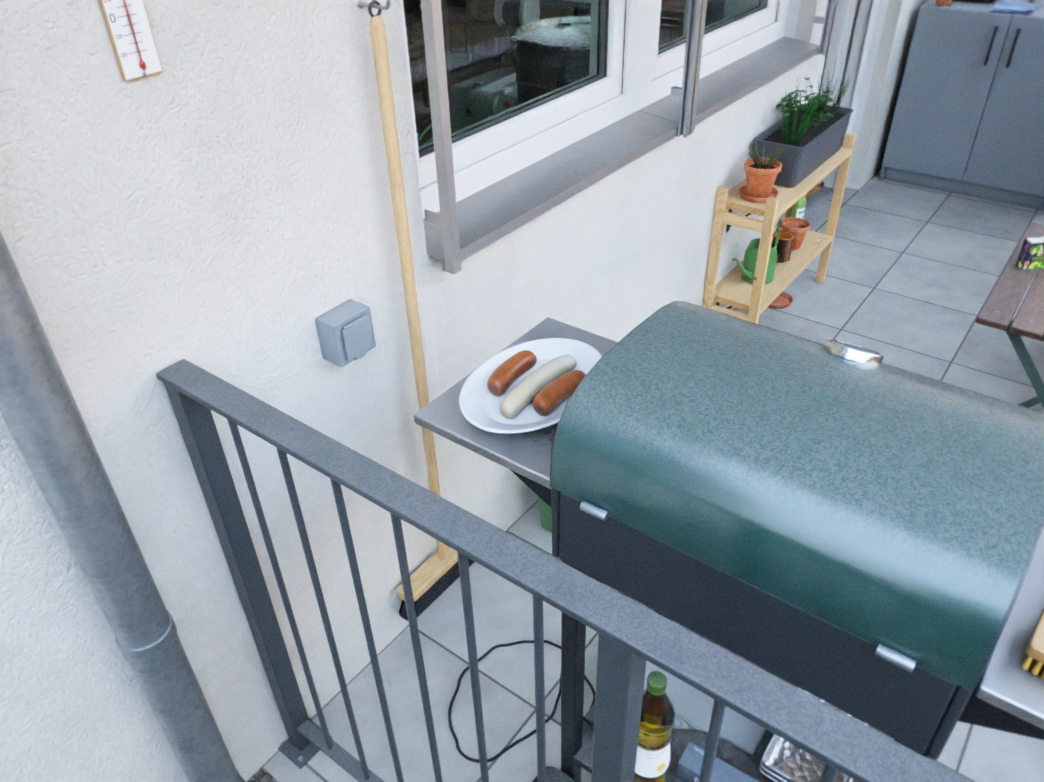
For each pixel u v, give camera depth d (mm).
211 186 1169
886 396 1042
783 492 944
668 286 2631
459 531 912
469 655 1053
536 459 1211
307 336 1420
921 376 1108
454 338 1775
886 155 4223
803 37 2925
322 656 1779
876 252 3630
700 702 1616
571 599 830
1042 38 3586
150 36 1019
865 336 3064
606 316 2341
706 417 1029
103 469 1091
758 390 1060
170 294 1175
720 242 2773
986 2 3822
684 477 1001
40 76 941
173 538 1331
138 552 1178
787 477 952
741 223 2679
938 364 2900
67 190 1009
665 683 1341
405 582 1067
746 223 2668
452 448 1918
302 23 1199
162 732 1462
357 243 1442
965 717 962
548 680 1889
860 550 893
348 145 1349
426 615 2051
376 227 1467
